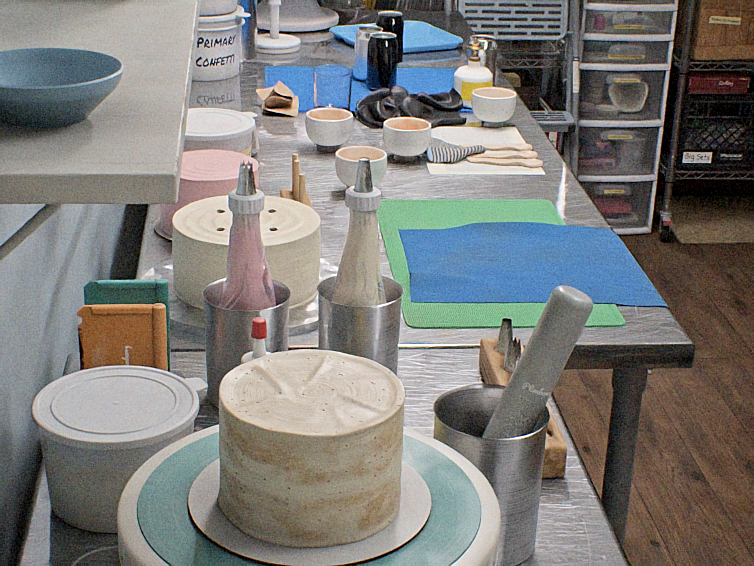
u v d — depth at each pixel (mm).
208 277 1848
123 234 2880
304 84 3010
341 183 2416
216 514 1127
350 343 1618
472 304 1941
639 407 1958
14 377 1482
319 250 1915
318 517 1076
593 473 3337
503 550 1342
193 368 1736
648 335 1871
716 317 4220
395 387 1128
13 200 798
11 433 1461
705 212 5082
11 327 1465
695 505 3218
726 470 3371
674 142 4684
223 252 1828
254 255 1580
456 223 2241
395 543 1096
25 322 1560
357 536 1096
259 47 3276
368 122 2756
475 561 1086
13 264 1480
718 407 3674
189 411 1398
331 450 1055
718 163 4762
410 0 4358
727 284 4466
